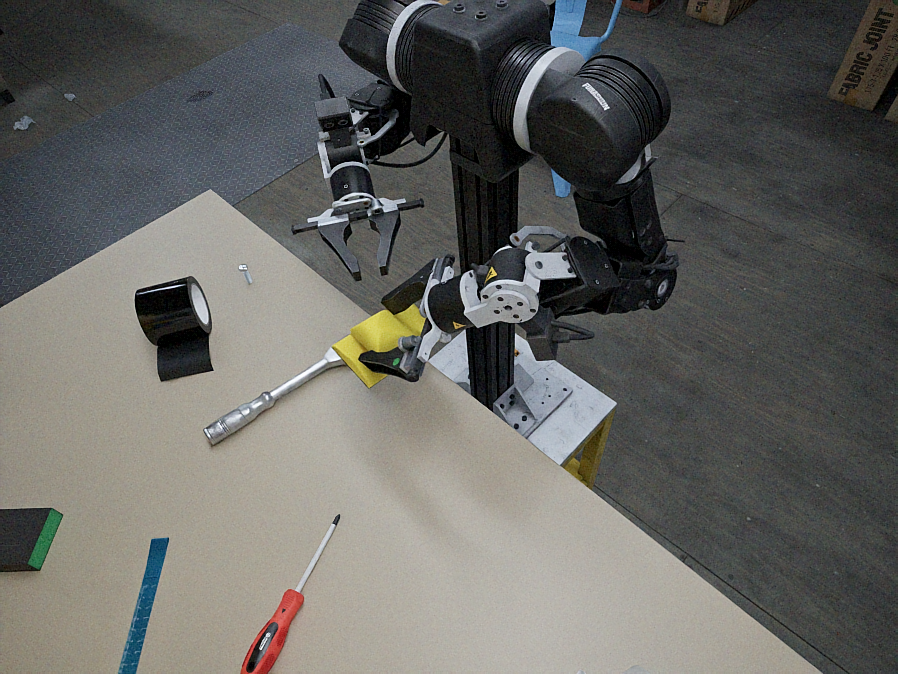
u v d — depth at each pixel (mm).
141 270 1027
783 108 2536
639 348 1812
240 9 3662
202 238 1068
